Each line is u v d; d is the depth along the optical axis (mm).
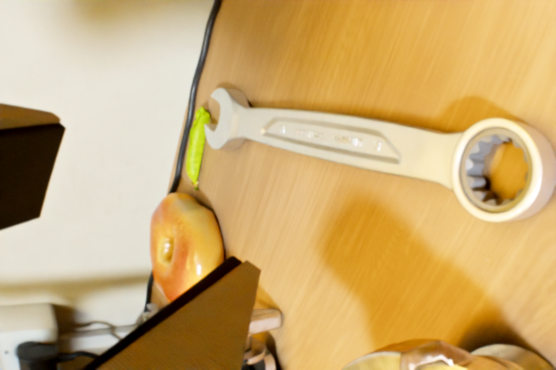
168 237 365
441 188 180
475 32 163
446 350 123
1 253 399
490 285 159
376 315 210
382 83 207
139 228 479
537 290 142
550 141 139
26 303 447
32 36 313
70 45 335
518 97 149
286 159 272
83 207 426
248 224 310
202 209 343
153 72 390
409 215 194
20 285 431
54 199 403
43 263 434
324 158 225
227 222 335
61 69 342
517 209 134
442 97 178
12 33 302
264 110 271
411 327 191
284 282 274
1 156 52
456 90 172
